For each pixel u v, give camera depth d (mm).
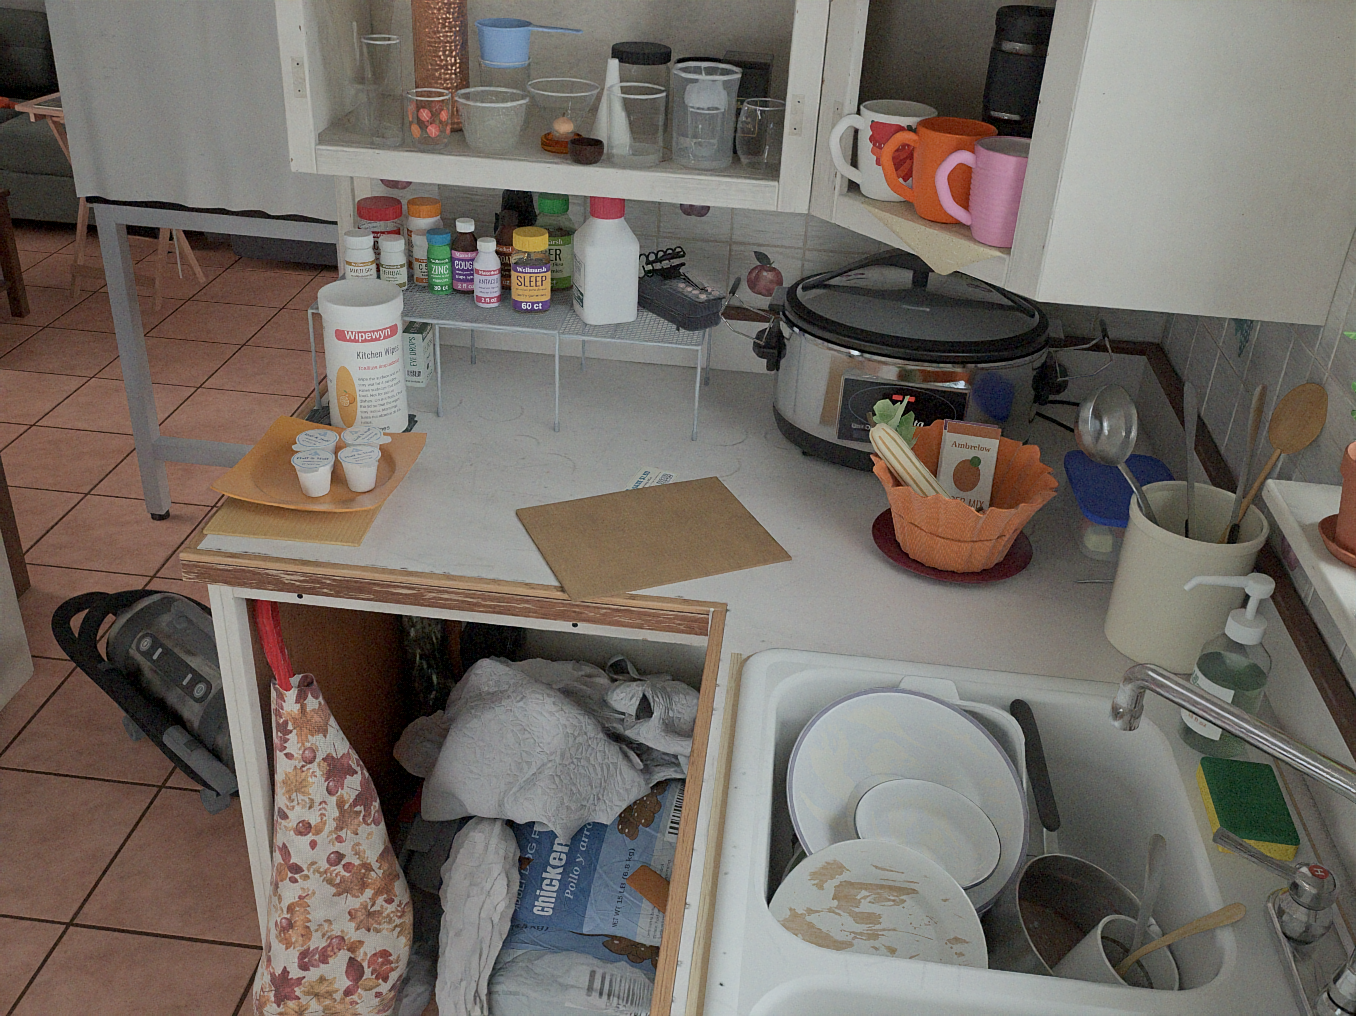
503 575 1512
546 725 2087
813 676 1367
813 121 1577
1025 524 1542
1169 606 1371
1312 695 1268
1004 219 1407
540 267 1776
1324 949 1051
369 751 2224
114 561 3152
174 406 3894
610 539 1586
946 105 1846
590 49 1862
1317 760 942
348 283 1735
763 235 1965
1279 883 1134
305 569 1509
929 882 1152
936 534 1522
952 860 1261
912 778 1325
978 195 1415
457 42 1695
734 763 1234
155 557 3176
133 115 2791
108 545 3212
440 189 1987
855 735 1318
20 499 3382
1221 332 1700
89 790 2468
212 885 2279
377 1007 1822
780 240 1966
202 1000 2071
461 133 1748
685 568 1537
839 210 1589
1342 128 1280
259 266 4964
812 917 1182
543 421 1867
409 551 1547
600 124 1694
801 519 1659
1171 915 1198
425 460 1747
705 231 1972
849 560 1579
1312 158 1297
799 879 1182
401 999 1966
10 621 2656
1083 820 1407
